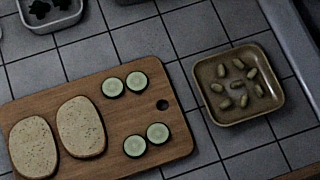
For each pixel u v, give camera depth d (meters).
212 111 0.969
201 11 1.062
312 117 0.966
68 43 1.046
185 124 0.952
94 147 0.927
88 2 1.081
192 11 1.063
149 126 0.943
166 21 1.056
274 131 0.958
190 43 1.035
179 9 1.066
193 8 1.065
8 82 1.019
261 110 0.967
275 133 0.957
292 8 1.052
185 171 0.937
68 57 1.034
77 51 1.038
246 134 0.958
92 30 1.055
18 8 1.033
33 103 0.980
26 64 1.032
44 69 1.026
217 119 0.962
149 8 1.070
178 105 0.967
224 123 0.957
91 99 0.978
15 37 1.056
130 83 0.977
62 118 0.951
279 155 0.941
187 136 0.943
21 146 0.934
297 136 0.953
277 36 1.032
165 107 0.985
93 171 0.925
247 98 0.961
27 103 0.980
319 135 0.952
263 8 1.057
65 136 0.937
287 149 0.944
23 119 0.953
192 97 0.991
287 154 0.941
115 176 0.920
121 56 1.030
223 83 0.993
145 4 1.074
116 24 1.058
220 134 0.960
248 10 1.058
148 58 1.006
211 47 1.030
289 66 1.007
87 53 1.036
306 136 0.952
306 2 1.270
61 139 0.935
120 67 1.001
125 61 1.026
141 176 0.937
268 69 0.986
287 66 1.007
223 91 0.977
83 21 1.064
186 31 1.046
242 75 0.997
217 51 1.026
